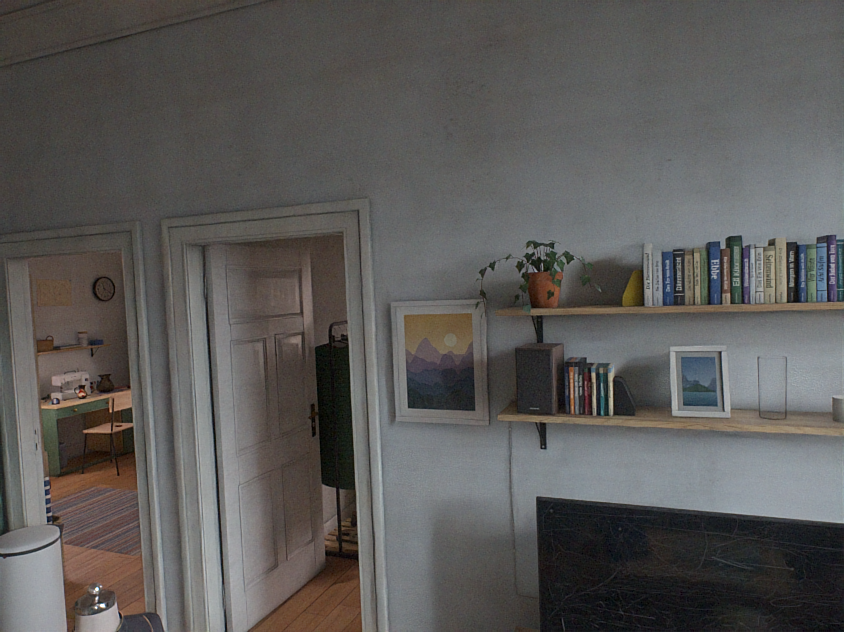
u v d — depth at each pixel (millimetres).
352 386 2695
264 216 2791
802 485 2098
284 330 3655
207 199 2931
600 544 2075
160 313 3082
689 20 2131
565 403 2335
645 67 2192
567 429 2377
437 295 2537
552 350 2167
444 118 2476
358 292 2652
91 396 6803
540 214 2361
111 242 3153
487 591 2541
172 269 3013
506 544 2498
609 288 2286
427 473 2606
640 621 2044
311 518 3893
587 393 2153
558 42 2296
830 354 2043
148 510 3173
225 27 2830
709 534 1949
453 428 2549
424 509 2622
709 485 2205
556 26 2295
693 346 2092
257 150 2810
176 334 3030
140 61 3024
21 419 3524
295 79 2714
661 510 1997
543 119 2334
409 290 2581
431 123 2498
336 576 3912
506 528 2494
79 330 7209
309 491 3881
